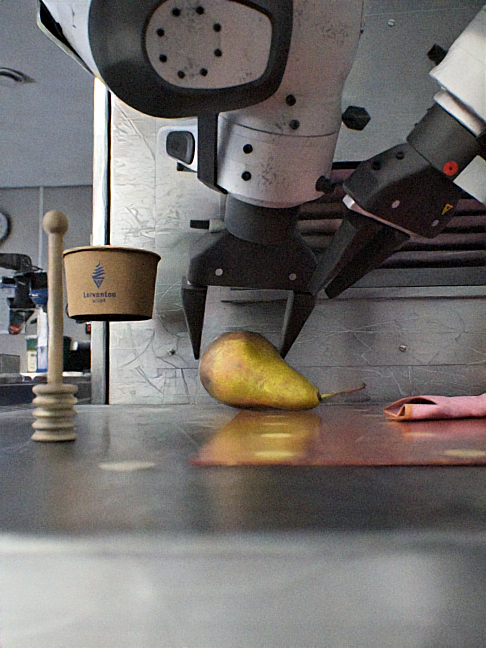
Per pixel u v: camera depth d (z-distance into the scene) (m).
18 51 3.030
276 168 0.385
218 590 0.107
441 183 0.404
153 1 0.290
